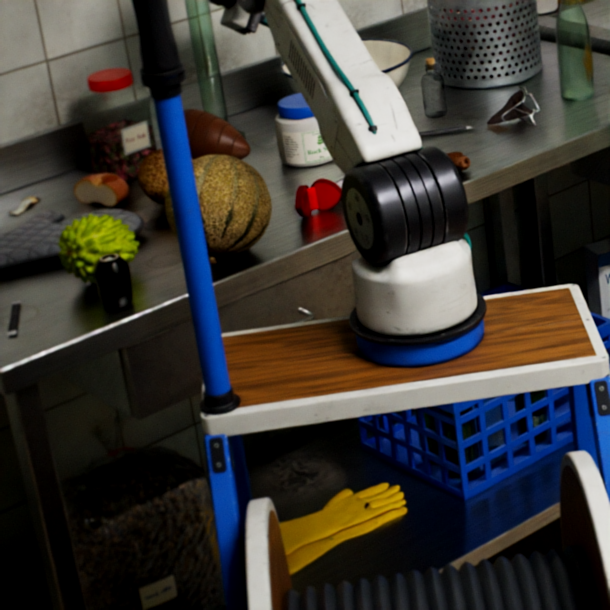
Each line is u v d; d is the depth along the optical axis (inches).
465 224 89.98
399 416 129.66
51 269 104.63
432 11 127.50
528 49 127.85
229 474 88.06
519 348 91.39
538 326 93.54
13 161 117.28
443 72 128.70
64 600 99.71
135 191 115.39
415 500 127.47
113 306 98.05
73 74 119.49
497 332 93.35
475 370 89.60
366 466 132.61
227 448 88.22
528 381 89.33
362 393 88.63
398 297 89.21
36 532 98.81
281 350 93.88
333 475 131.86
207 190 100.40
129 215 108.46
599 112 120.78
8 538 124.51
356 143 89.71
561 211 153.25
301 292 105.19
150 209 112.12
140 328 97.86
